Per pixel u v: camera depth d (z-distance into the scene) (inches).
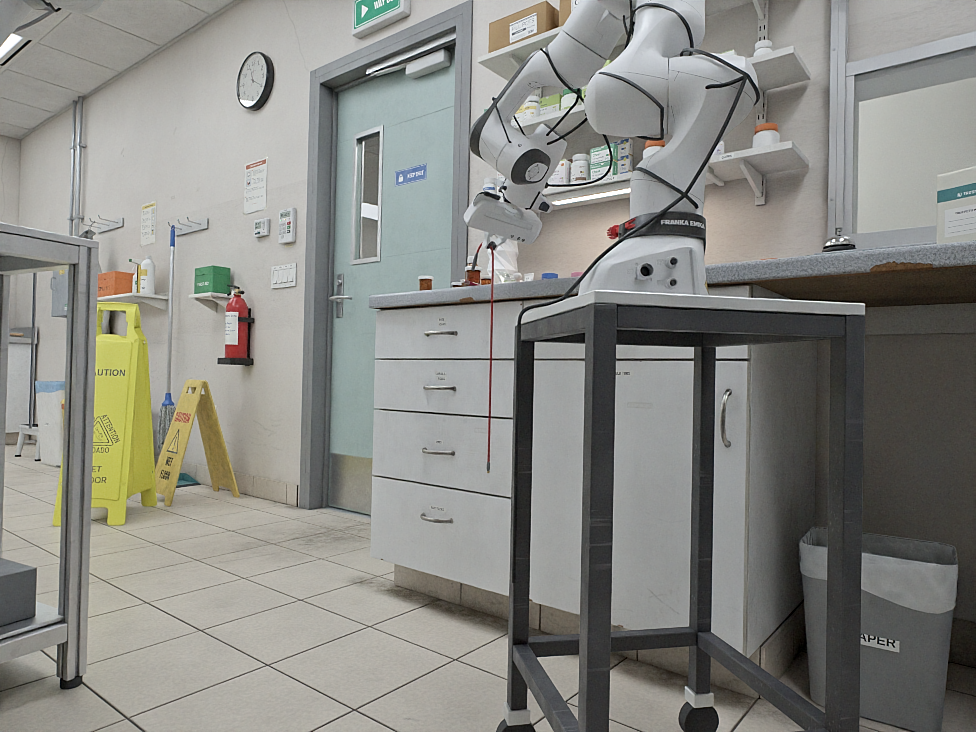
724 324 31.90
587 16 48.91
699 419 47.04
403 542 73.33
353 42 118.35
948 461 61.85
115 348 112.44
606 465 30.48
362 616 69.64
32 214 223.32
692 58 37.69
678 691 54.39
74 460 52.49
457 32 101.84
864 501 66.11
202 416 134.71
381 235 117.88
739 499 50.47
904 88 68.74
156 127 166.61
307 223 124.91
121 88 180.46
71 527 52.38
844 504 33.19
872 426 65.83
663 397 54.53
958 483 61.33
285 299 129.62
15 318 231.85
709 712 46.95
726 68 36.83
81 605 53.14
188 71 156.75
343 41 120.15
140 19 150.60
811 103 70.10
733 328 32.00
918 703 48.48
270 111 134.51
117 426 110.08
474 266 66.22
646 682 55.87
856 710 33.23
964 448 61.11
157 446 162.11
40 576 80.61
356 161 122.84
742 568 50.20
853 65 66.74
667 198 37.38
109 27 154.49
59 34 158.21
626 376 56.69
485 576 65.89
